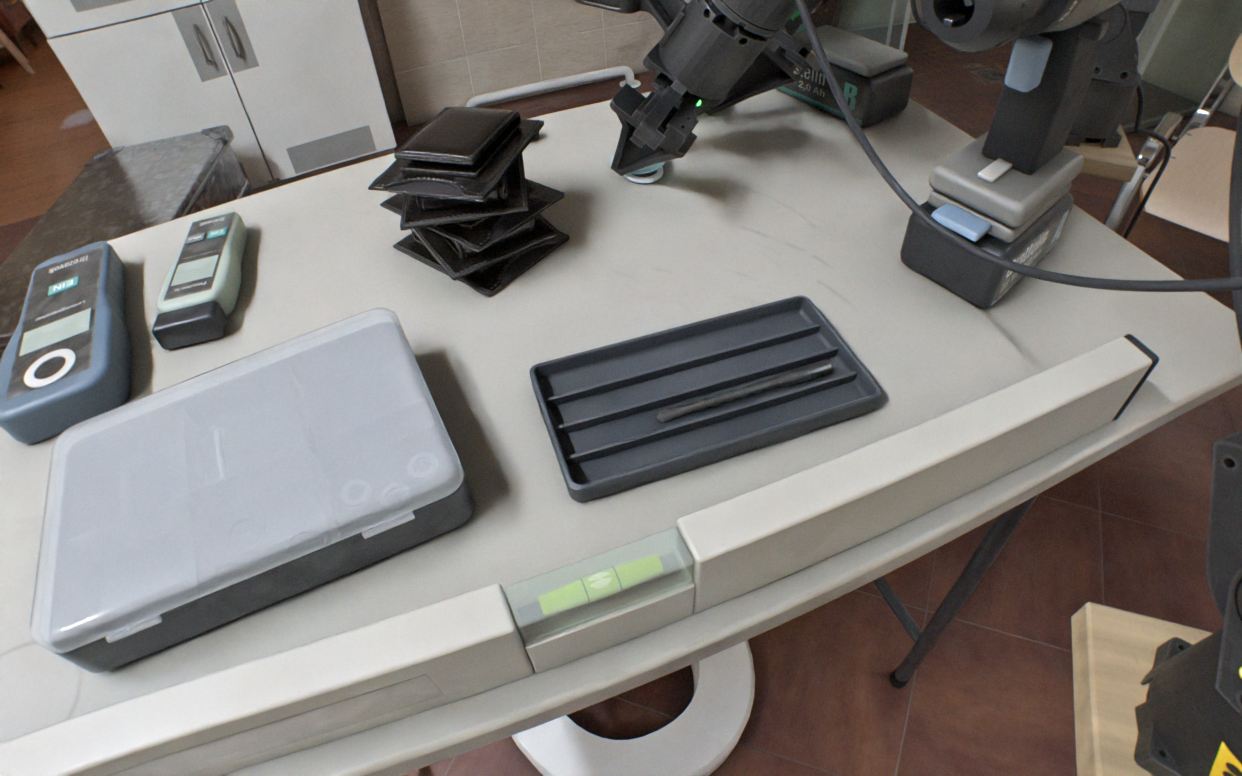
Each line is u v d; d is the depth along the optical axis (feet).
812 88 1.938
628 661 0.904
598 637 0.879
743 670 3.016
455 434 1.198
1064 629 3.291
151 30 5.182
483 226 1.401
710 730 2.838
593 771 2.747
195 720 0.708
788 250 1.502
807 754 3.012
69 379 1.220
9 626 0.966
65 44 5.000
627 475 1.065
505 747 3.129
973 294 1.316
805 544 0.914
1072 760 2.853
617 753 2.795
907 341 1.288
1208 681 0.634
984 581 3.534
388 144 6.767
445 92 7.637
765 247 1.513
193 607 0.892
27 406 1.180
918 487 0.934
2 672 0.915
